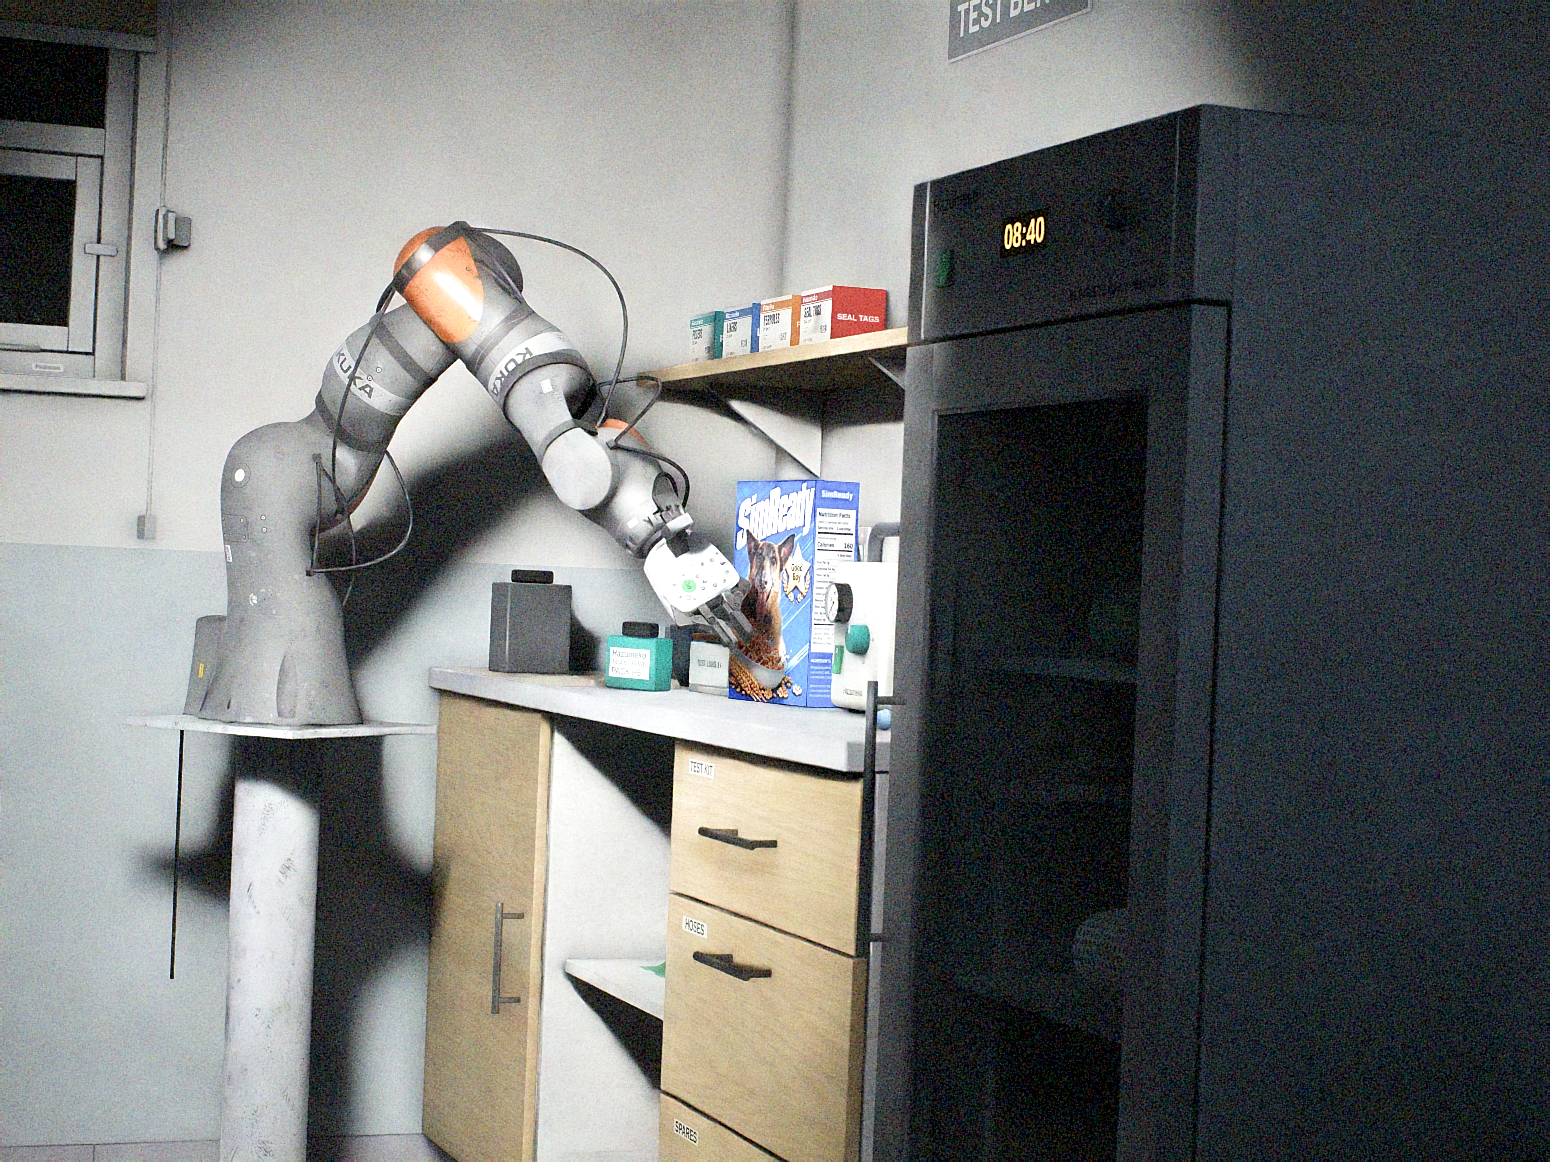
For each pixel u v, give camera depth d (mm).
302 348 4566
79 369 4480
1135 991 2399
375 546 4616
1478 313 2464
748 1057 3252
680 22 4805
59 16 4368
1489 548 2471
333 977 4599
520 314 3795
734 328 4543
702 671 4023
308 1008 4041
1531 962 2495
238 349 4526
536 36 4708
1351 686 2419
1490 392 2469
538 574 4504
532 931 4095
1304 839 2403
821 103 4747
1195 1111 2373
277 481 3952
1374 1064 2433
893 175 4447
